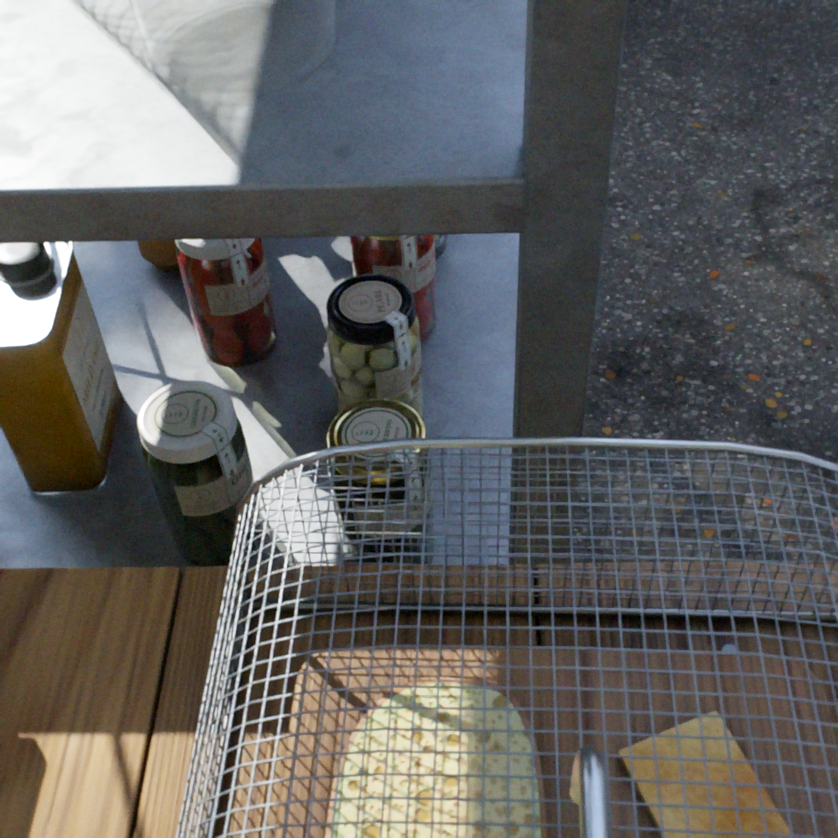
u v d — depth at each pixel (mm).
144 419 763
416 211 495
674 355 1764
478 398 947
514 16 575
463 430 924
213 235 506
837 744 475
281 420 939
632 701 465
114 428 933
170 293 1053
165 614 531
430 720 448
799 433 1647
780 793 437
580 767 310
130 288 1060
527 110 461
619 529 1543
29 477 878
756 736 453
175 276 1069
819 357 1749
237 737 487
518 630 518
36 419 828
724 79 2288
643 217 1998
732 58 2340
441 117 516
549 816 434
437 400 948
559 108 451
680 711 461
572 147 465
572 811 435
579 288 521
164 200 493
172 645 520
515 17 574
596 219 492
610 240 1959
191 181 490
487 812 422
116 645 521
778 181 2054
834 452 1620
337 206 494
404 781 431
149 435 753
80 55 566
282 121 519
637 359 1762
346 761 437
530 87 446
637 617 515
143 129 519
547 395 573
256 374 977
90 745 488
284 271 1068
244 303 932
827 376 1721
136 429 939
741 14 2459
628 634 514
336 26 575
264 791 471
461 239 1090
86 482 884
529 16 440
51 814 467
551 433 595
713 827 332
